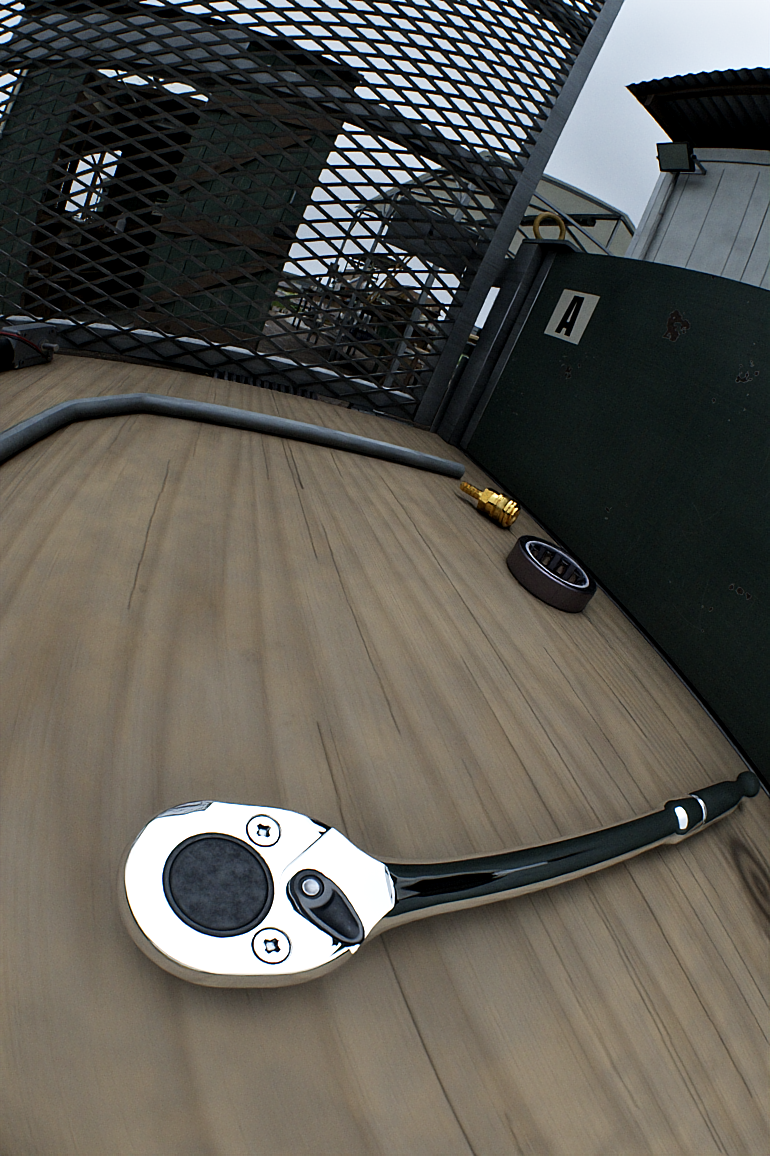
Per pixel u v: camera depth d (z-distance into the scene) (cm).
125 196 28.5
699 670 26.0
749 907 11.3
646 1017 7.1
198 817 7.1
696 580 27.2
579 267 38.2
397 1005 7.1
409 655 19.0
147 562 17.1
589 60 26.8
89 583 14.6
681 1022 6.7
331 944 6.0
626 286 32.8
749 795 16.2
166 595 16.1
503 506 36.3
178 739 11.5
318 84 26.5
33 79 75.5
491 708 18.0
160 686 12.7
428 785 13.6
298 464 32.0
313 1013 6.4
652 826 11.9
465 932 9.4
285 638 17.0
